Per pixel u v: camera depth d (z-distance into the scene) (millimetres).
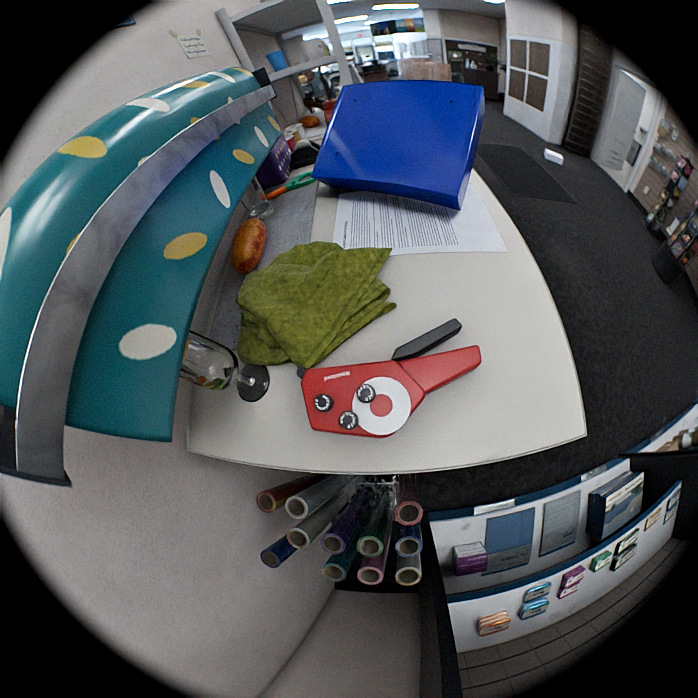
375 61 2522
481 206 350
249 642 168
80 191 56
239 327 350
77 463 105
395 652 257
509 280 285
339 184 420
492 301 279
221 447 281
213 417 302
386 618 461
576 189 1422
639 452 481
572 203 1358
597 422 774
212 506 304
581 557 244
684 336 571
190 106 127
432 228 349
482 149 1893
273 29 363
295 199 467
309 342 286
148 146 100
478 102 209
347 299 304
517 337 253
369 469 236
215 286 415
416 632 351
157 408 132
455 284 301
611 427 724
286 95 716
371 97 289
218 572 239
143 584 97
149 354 132
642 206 1048
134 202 98
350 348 298
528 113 1894
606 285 1022
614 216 1195
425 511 861
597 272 1075
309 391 246
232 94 186
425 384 229
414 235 350
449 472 926
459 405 242
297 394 289
